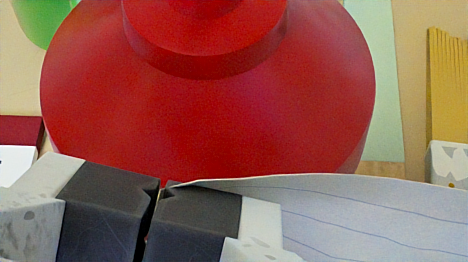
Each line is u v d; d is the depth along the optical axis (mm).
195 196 89
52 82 172
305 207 108
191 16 152
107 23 167
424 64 418
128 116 158
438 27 417
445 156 365
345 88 169
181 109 155
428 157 369
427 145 383
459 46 409
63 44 177
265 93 157
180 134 155
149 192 90
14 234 74
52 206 77
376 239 113
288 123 159
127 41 159
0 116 385
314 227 113
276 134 158
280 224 86
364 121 170
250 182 97
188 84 154
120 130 158
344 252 117
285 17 157
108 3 173
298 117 160
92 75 164
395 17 438
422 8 442
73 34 176
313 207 108
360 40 182
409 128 394
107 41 164
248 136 156
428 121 388
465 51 407
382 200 103
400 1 445
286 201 107
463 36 430
